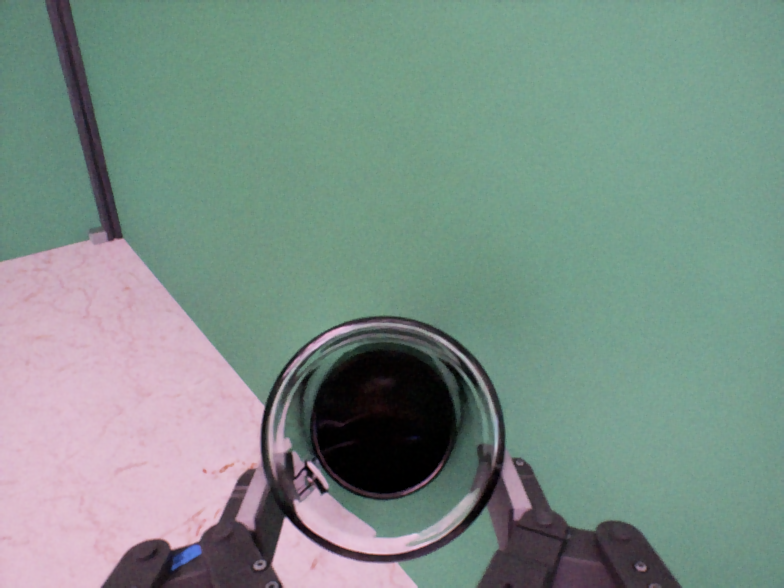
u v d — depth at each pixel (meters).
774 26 0.132
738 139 0.146
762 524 0.179
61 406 0.502
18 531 0.403
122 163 0.617
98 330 0.591
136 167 0.581
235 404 0.530
